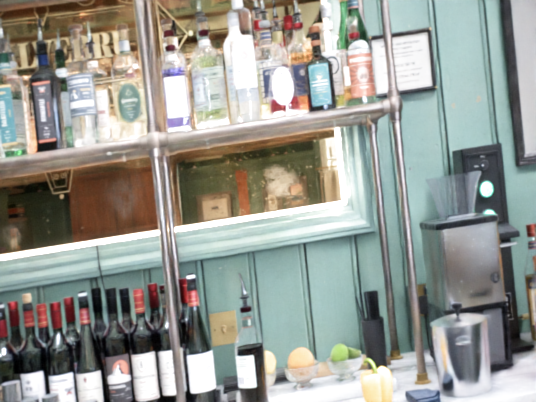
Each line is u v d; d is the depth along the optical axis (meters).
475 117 2.690
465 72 2.686
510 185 2.700
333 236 2.630
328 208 2.636
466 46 2.686
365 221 2.629
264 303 2.644
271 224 2.615
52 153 2.172
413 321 2.252
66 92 2.295
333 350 2.249
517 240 2.704
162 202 2.195
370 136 2.592
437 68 2.680
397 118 2.233
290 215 2.626
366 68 2.268
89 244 2.579
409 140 2.675
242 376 2.082
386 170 2.670
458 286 2.247
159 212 2.193
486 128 2.693
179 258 2.592
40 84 2.200
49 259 2.567
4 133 2.202
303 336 2.655
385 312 2.674
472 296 2.249
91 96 2.225
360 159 2.624
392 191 2.672
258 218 2.618
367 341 2.446
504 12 2.670
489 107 2.696
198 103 2.262
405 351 2.679
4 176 2.508
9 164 2.164
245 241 2.601
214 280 2.632
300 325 2.654
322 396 2.201
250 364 2.072
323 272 2.657
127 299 2.430
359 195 2.631
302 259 2.654
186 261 2.600
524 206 2.705
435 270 2.310
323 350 2.659
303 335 2.655
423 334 2.683
